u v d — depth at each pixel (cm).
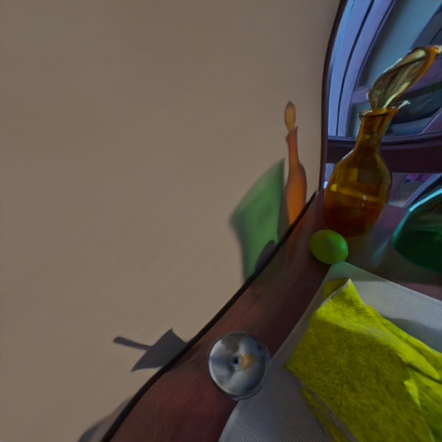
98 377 15.5
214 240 21.0
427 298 18.9
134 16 8.3
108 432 20.2
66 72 7.3
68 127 8.1
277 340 21.8
